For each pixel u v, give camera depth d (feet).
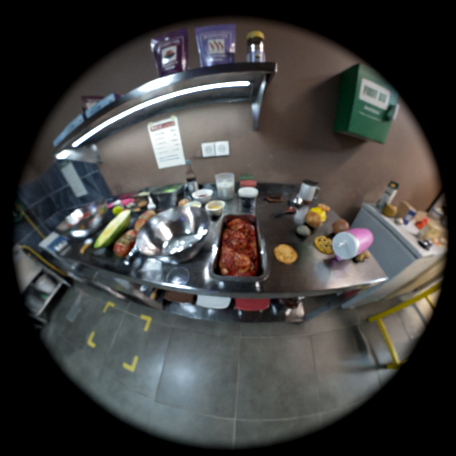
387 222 1.639
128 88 1.285
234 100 1.552
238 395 1.601
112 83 1.139
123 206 2.652
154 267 1.221
